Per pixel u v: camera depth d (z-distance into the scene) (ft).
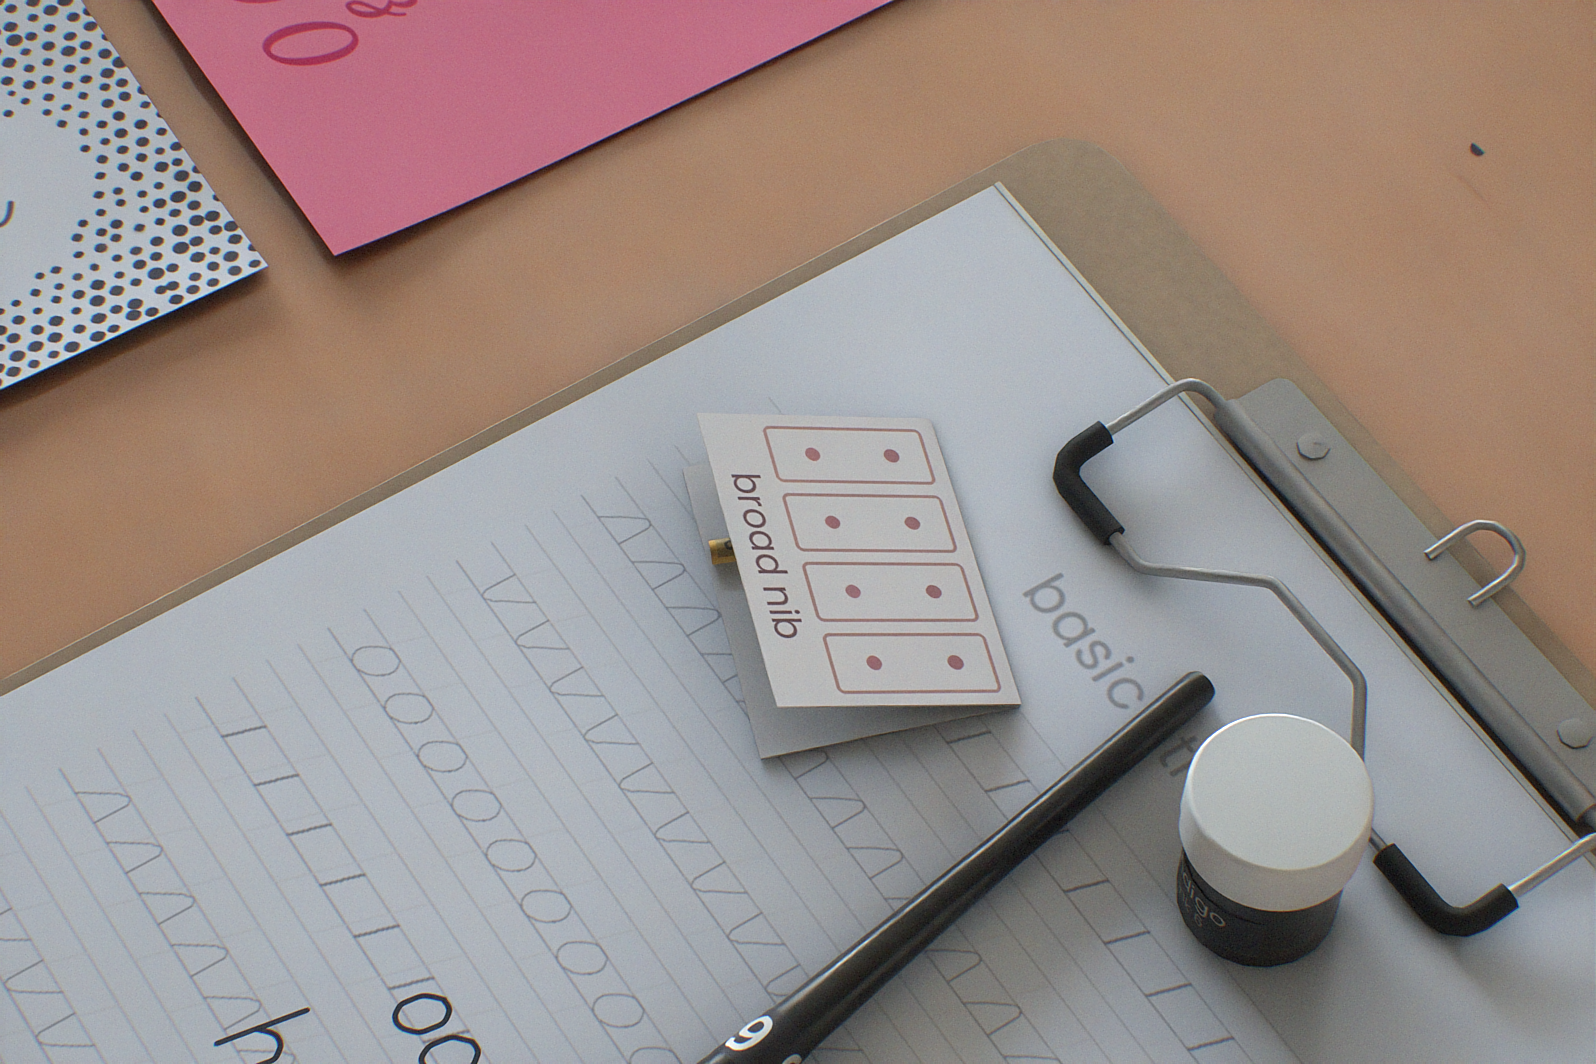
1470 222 2.309
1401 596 2.119
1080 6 2.406
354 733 2.078
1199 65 2.378
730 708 2.089
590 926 2.012
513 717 2.084
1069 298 2.251
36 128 2.337
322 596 2.128
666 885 2.026
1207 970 2.000
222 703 2.089
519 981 1.993
